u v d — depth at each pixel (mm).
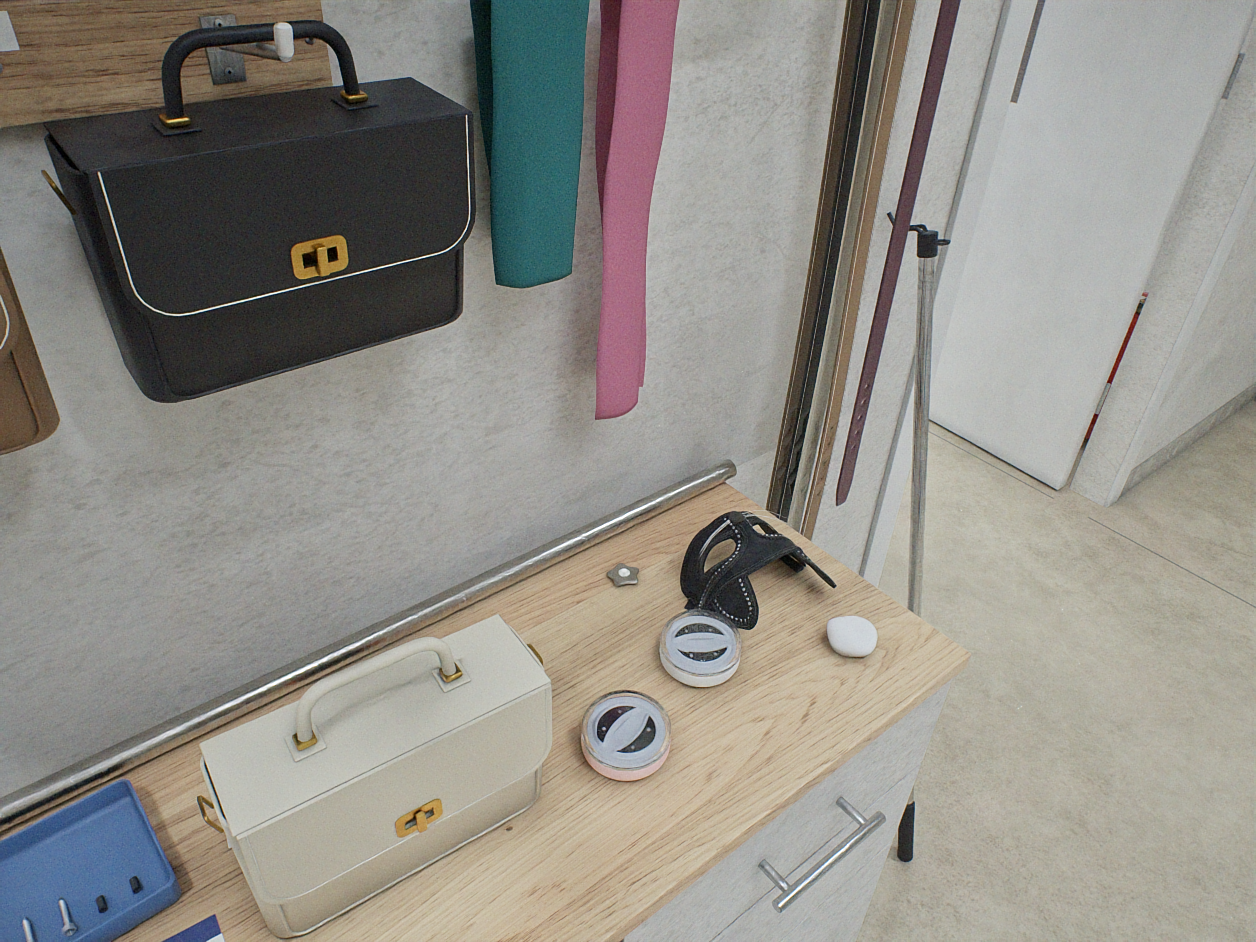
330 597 876
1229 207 1995
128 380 655
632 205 786
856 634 907
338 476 813
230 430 724
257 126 531
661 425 1074
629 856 731
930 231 1133
